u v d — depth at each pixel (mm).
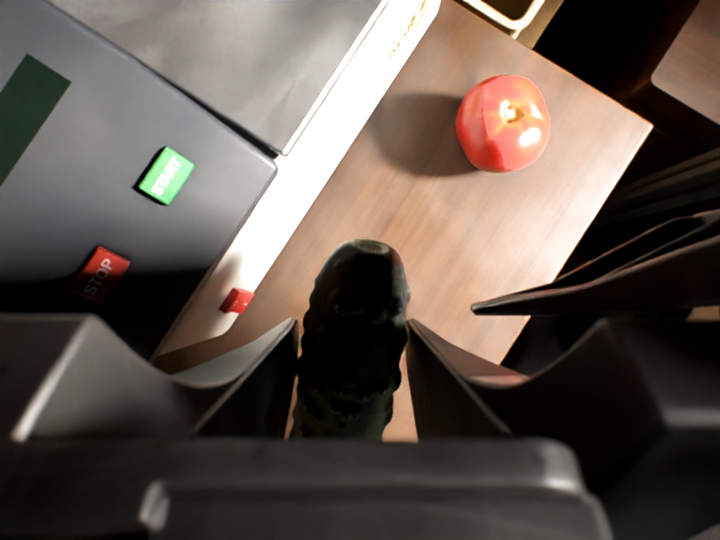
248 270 279
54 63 182
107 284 196
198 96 218
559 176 342
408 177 344
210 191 207
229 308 270
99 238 194
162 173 194
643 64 640
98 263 192
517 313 137
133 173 193
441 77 346
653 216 836
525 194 342
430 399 113
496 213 341
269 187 224
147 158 194
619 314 1077
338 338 127
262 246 276
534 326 980
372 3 218
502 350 337
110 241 196
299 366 145
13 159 181
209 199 208
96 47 182
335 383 132
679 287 104
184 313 221
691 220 147
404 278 132
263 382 102
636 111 608
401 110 346
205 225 210
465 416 82
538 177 342
